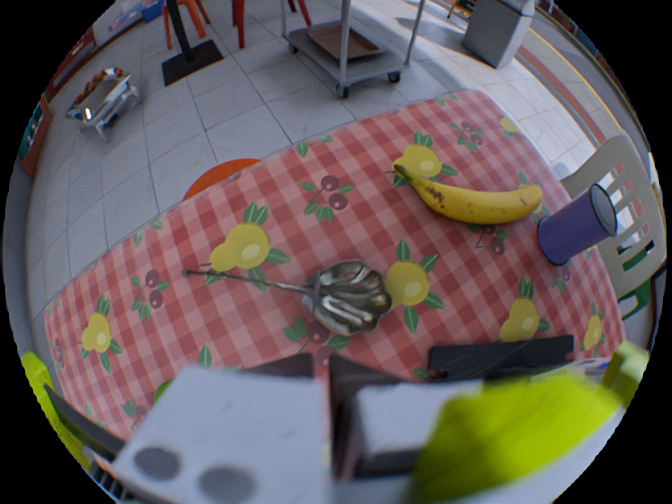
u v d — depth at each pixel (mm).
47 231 1003
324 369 211
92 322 207
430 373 211
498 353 207
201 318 218
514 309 229
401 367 213
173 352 207
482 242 249
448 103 308
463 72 1447
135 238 237
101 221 1035
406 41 1527
